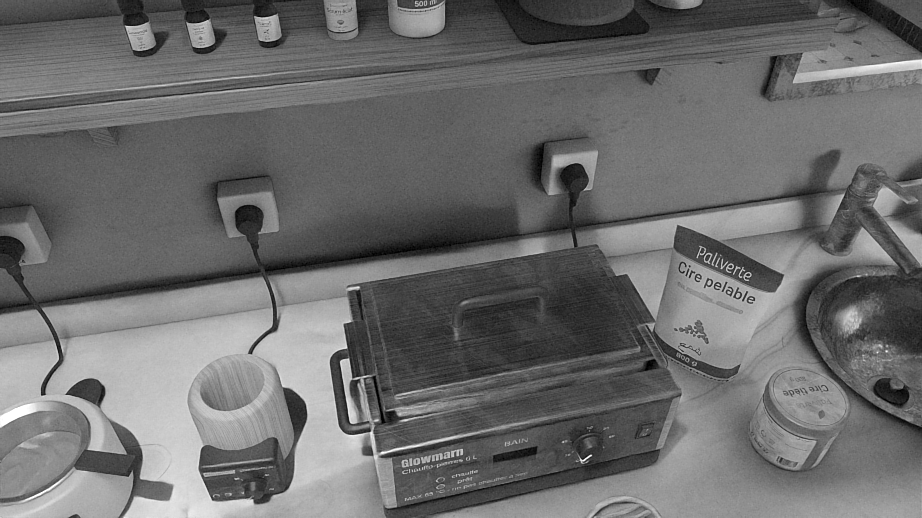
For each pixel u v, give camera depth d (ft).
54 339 3.468
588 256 3.217
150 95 2.243
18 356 3.548
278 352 3.571
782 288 3.908
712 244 3.128
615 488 3.033
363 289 3.092
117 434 3.221
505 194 3.681
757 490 3.027
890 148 4.055
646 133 3.611
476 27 2.617
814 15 2.698
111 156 3.079
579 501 2.989
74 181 3.121
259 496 2.891
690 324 3.305
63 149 3.012
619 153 3.660
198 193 3.293
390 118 3.242
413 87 2.419
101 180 3.145
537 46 2.424
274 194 3.384
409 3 2.460
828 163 4.031
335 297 3.837
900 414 3.292
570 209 3.585
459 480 2.764
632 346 2.831
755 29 2.553
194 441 3.196
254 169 3.270
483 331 2.887
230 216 3.248
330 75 2.326
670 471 3.092
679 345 3.406
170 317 3.684
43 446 2.898
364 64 2.330
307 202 3.454
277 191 3.376
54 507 2.595
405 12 2.486
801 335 3.661
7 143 2.943
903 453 3.159
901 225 4.300
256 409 2.795
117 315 3.600
